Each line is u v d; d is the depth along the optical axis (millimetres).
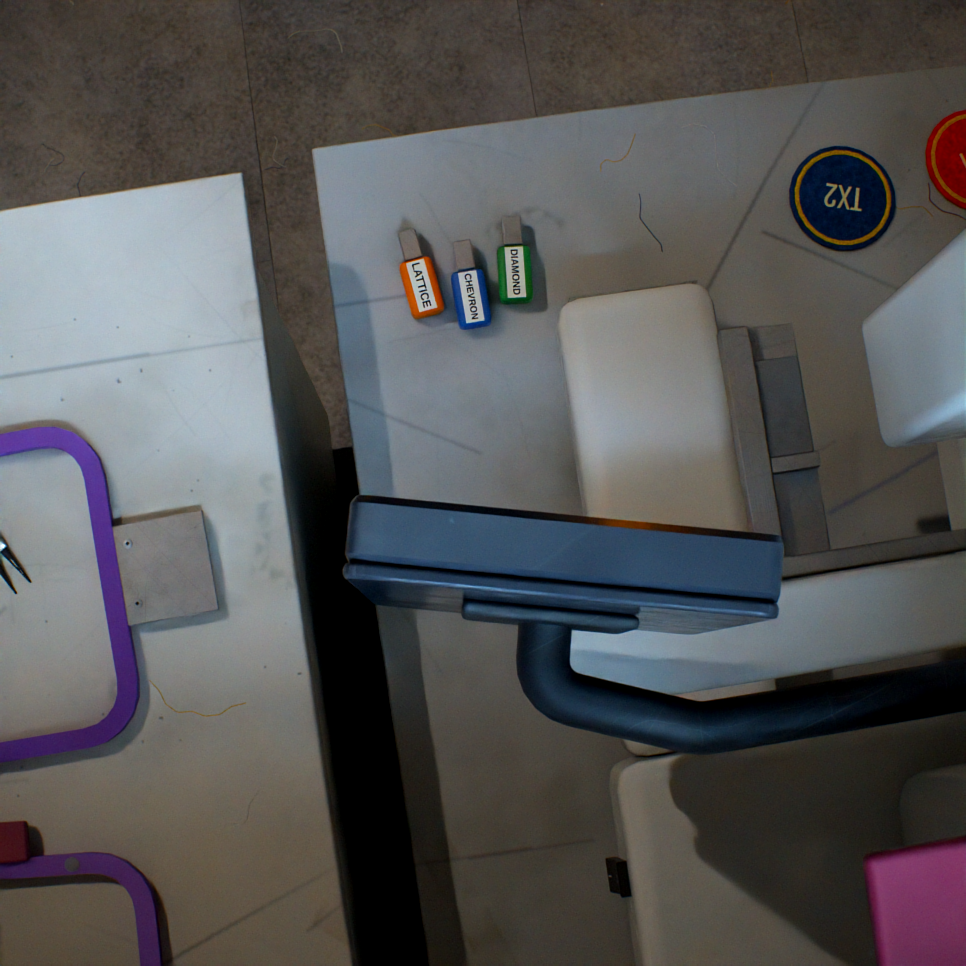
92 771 1026
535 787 1127
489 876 1120
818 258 1170
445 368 1158
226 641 1036
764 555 619
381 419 1154
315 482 1434
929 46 1918
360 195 1171
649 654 911
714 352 1093
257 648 1036
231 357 1056
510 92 1905
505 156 1175
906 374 836
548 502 1148
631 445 1083
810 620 914
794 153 1178
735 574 618
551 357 1160
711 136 1179
